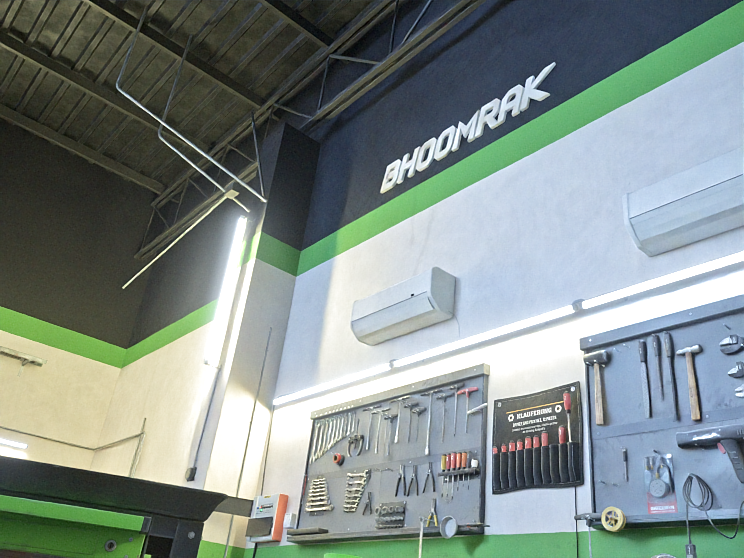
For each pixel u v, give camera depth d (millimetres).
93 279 8676
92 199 8996
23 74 7828
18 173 8470
